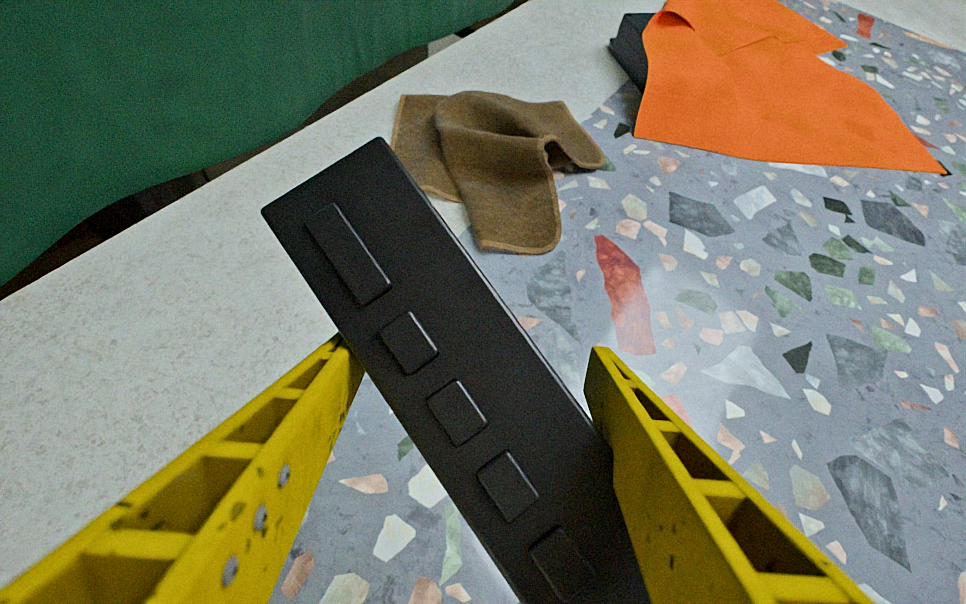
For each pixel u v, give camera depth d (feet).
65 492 0.717
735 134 1.451
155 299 0.916
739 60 1.734
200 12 0.903
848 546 0.828
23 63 0.777
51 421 0.770
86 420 0.778
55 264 2.122
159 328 0.884
